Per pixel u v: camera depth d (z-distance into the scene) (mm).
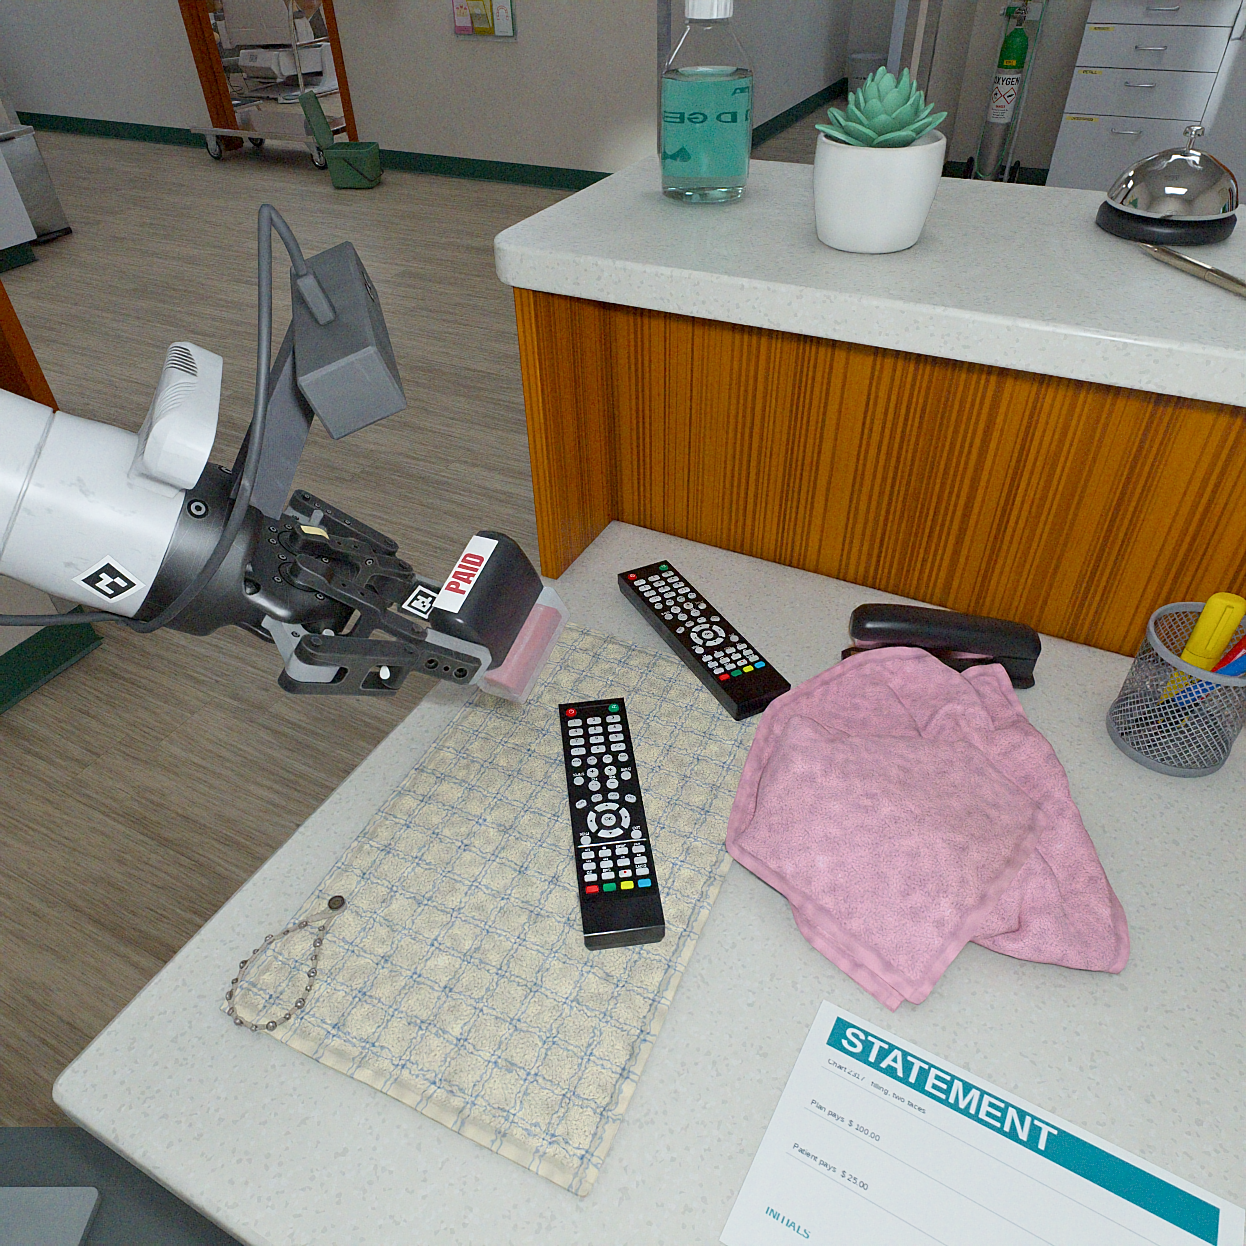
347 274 368
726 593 832
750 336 749
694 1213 448
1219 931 558
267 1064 510
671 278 599
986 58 4226
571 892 587
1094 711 704
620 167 4489
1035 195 705
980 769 596
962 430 711
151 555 360
